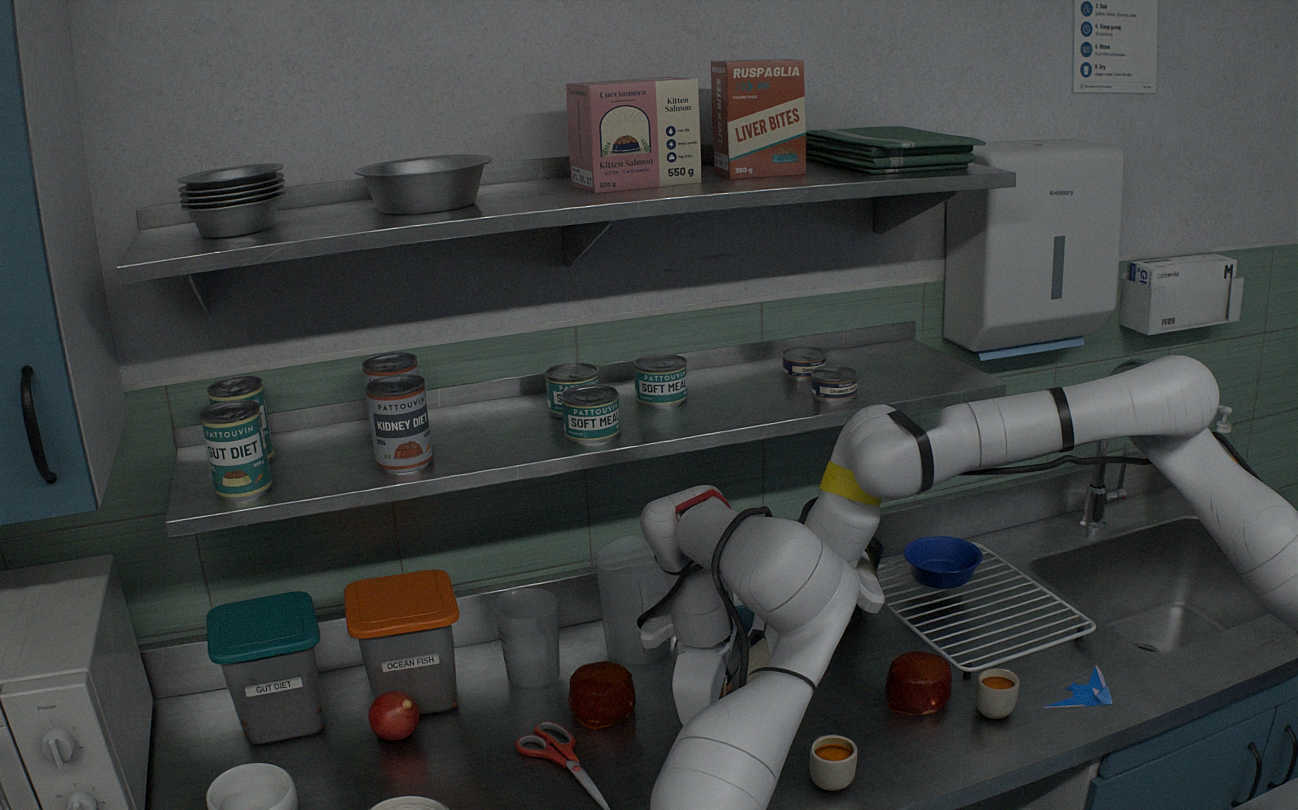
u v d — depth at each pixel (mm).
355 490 1342
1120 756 1476
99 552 1517
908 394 1581
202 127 1381
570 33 1500
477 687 1624
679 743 882
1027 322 1759
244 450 1306
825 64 1636
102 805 1220
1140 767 1503
